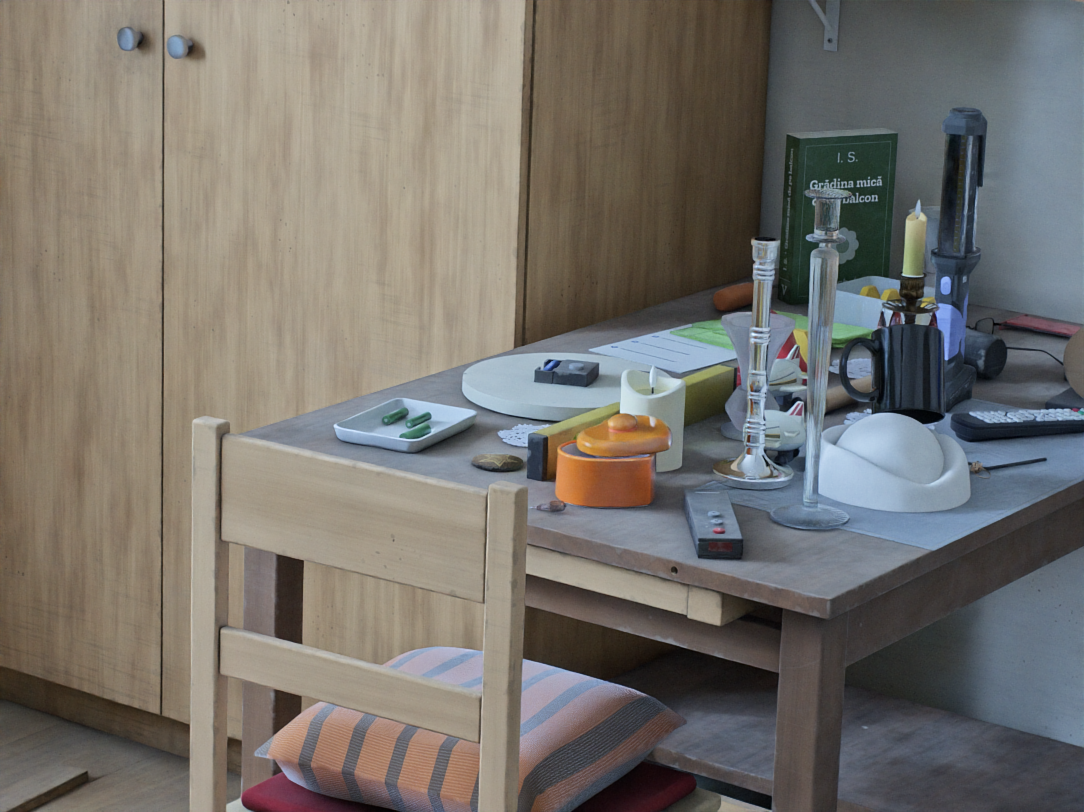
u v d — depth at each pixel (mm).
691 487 3458
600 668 4402
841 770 4077
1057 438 3689
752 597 3165
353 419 3618
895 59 4362
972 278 4357
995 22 4264
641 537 3281
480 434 3631
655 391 3532
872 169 4284
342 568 3112
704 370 3741
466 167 4087
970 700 4488
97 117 4449
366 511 3082
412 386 3823
